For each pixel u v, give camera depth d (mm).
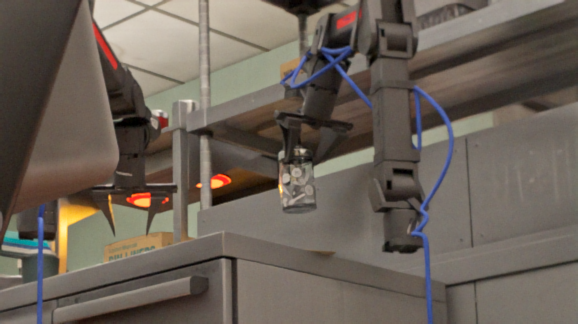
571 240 2285
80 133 544
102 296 2258
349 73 2750
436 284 2425
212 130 3061
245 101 2955
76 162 542
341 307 2232
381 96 2264
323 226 2702
